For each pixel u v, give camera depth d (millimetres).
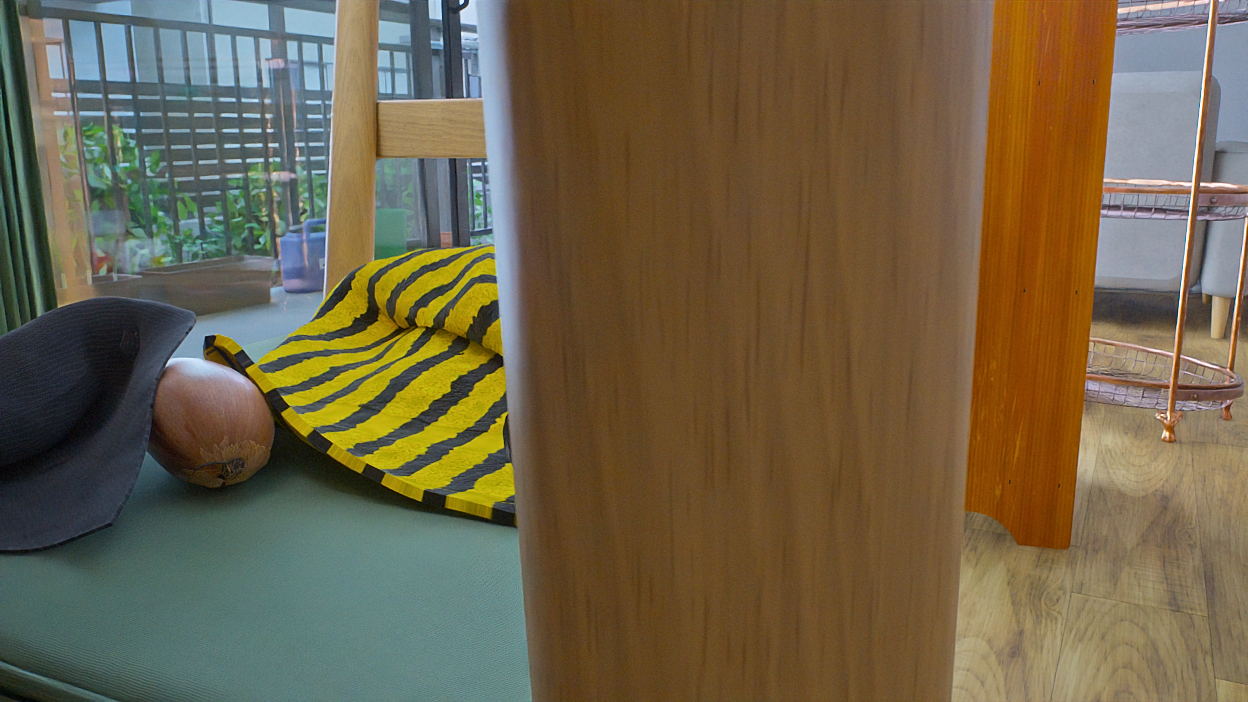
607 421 87
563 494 93
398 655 240
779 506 85
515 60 85
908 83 80
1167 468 1655
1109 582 1237
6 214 1194
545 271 88
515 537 304
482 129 664
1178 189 1725
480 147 667
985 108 93
